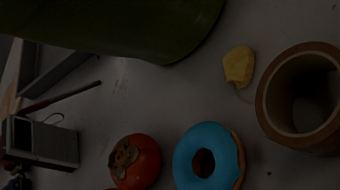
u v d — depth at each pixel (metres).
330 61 0.387
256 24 0.512
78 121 0.761
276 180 0.431
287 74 0.419
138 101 0.644
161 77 0.620
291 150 0.428
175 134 0.562
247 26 0.522
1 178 0.939
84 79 0.790
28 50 0.968
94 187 0.665
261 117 0.407
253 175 0.453
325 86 0.421
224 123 0.504
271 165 0.440
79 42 0.489
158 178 0.562
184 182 0.475
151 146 0.543
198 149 0.489
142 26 0.490
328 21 0.440
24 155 0.653
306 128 0.423
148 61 0.606
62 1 0.416
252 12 0.523
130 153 0.536
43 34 0.461
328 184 0.390
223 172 0.444
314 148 0.369
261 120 0.406
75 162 0.708
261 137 0.460
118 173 0.541
